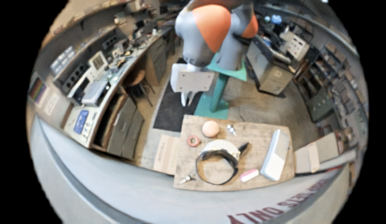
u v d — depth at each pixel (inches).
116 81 26.29
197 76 13.17
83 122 17.95
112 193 5.23
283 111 63.61
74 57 12.14
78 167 5.34
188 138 19.06
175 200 9.02
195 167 17.18
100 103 21.24
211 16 6.77
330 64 31.58
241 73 29.43
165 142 30.32
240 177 16.26
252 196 10.53
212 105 51.83
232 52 24.82
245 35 19.61
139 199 6.58
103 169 10.84
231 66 28.17
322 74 49.49
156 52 48.99
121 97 31.71
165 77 69.90
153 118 53.64
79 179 3.55
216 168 17.27
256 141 20.21
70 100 17.09
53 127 9.89
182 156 18.01
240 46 23.62
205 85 14.97
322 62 42.51
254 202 7.97
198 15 6.96
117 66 27.83
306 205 2.24
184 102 16.81
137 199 6.41
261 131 21.47
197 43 9.22
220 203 9.06
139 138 47.46
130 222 2.25
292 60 86.10
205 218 5.34
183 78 12.52
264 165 16.47
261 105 63.87
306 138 52.86
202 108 58.17
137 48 37.82
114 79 26.21
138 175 18.49
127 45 38.38
